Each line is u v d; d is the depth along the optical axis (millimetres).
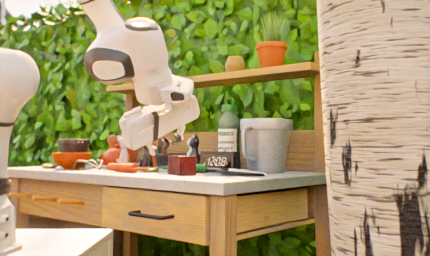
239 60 1630
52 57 2817
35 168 1649
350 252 927
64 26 2747
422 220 851
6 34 3061
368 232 891
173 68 2170
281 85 1795
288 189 1485
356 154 908
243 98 1885
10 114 941
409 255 853
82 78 2620
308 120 1716
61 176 1459
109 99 2427
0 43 3182
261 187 1165
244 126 1432
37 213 1591
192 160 1290
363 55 904
